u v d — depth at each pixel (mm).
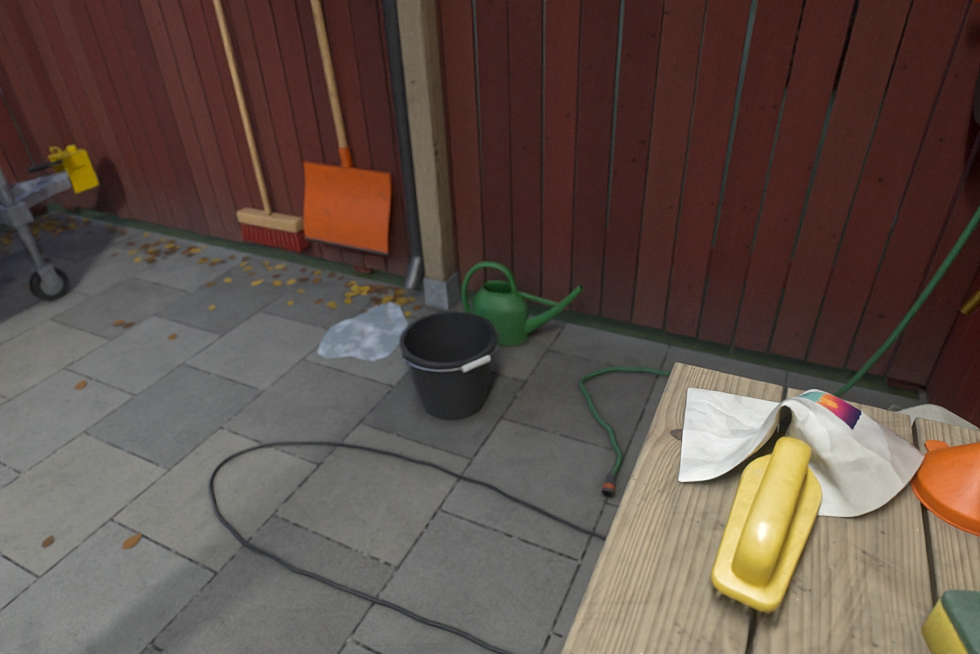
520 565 1494
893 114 1589
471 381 1850
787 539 457
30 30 2879
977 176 1579
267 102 2479
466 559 1513
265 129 2554
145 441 1902
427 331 2004
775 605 417
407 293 2622
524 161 2121
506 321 2212
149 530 1613
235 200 2859
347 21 2133
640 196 2005
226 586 1467
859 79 1583
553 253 2262
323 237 2556
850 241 1795
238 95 2427
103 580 1489
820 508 521
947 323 1794
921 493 527
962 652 384
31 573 1512
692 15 1673
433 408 1924
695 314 2139
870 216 1737
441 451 1829
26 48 2952
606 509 1627
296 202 2692
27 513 1672
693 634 436
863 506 505
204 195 2937
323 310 2529
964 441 584
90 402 2072
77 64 2851
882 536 498
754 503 432
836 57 1581
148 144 2924
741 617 445
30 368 2251
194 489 1730
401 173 2277
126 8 2541
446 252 2389
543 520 1605
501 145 2127
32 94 3116
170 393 2100
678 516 523
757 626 439
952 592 406
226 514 1652
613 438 1828
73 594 1458
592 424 1906
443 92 2118
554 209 2167
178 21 2457
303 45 2269
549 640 1333
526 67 1948
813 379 2050
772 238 1891
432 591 1442
